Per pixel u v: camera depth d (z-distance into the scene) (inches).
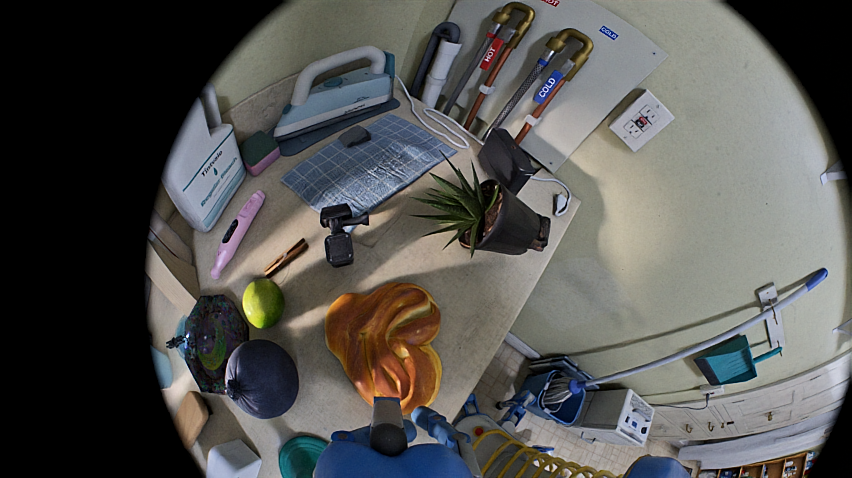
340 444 2.67
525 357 53.59
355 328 8.13
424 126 16.48
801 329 12.76
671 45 7.55
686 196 15.70
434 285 12.27
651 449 60.49
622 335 32.79
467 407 34.77
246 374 4.09
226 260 6.31
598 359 40.73
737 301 18.29
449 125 17.83
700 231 16.87
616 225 21.70
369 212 11.85
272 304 6.63
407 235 12.56
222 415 4.12
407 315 9.57
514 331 48.21
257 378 4.38
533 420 48.36
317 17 4.78
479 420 33.00
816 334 10.74
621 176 17.98
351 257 9.39
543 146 19.01
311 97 9.19
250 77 4.44
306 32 5.36
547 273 31.63
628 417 36.10
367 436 5.02
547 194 19.62
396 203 12.93
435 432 6.32
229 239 6.32
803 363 13.78
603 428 37.21
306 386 7.52
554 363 44.84
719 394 27.58
